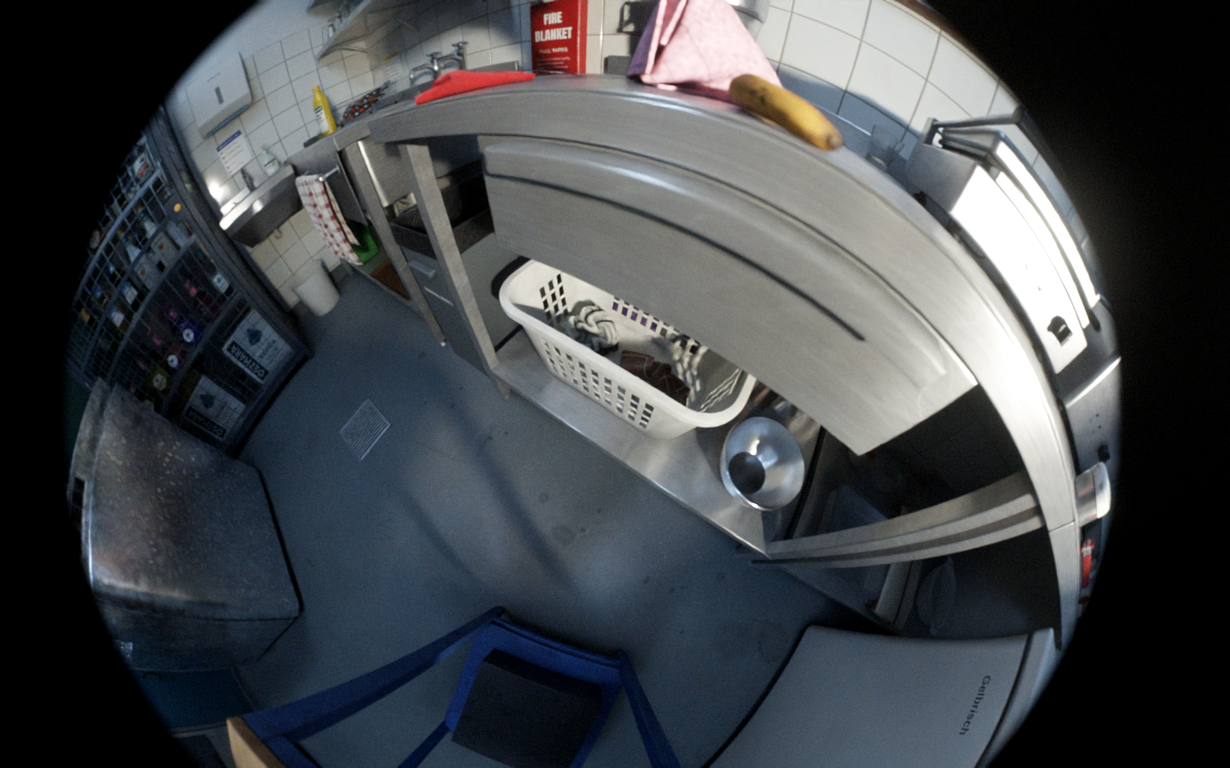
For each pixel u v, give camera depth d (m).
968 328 0.076
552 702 0.441
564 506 0.879
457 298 0.594
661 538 0.842
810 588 0.747
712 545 0.830
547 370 0.848
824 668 0.460
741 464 0.737
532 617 0.729
